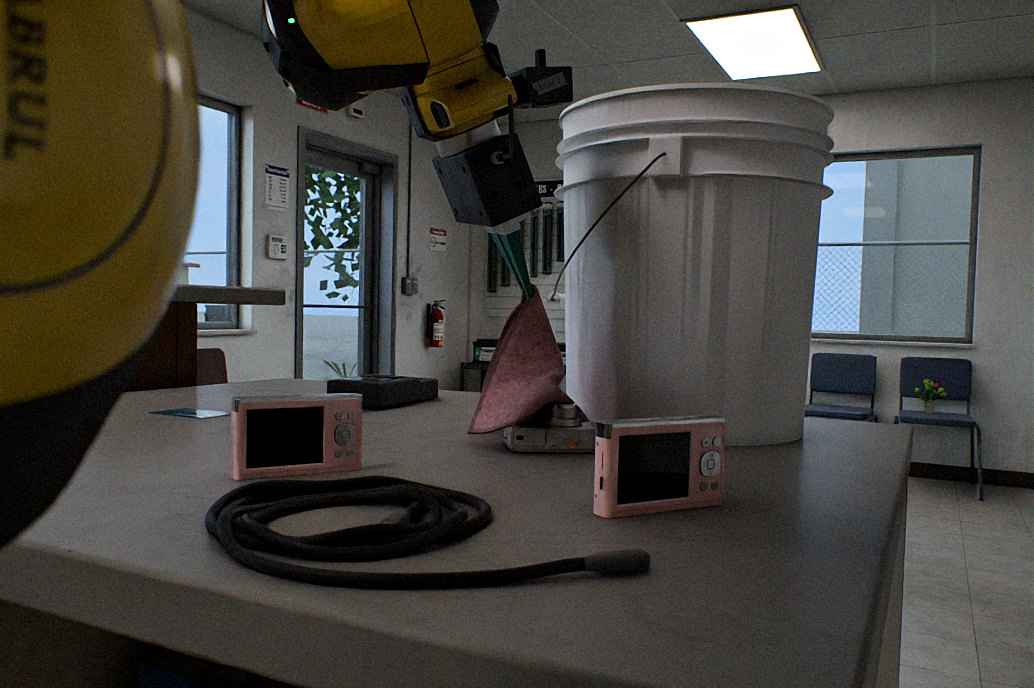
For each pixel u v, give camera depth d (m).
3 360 0.080
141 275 0.096
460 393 1.282
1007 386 5.273
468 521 0.482
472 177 0.729
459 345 6.934
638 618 0.354
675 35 4.584
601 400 0.869
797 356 0.861
